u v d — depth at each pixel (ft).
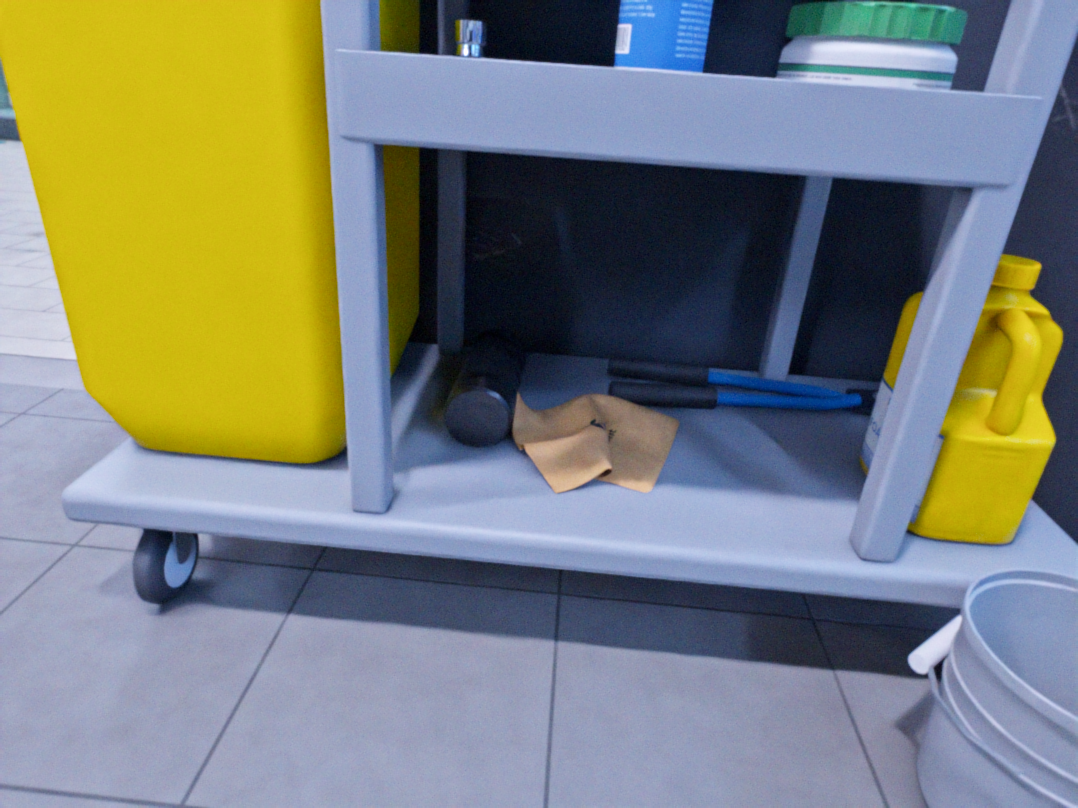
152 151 1.968
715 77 1.646
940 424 1.978
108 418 3.767
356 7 1.646
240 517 2.250
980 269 1.790
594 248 3.484
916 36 1.763
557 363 3.491
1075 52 2.837
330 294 2.153
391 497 2.309
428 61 1.677
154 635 2.421
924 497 2.270
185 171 1.985
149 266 2.115
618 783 2.027
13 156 11.219
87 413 3.803
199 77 1.875
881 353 3.599
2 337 4.661
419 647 2.446
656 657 2.471
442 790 1.975
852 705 2.333
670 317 3.603
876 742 2.208
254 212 2.020
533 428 2.823
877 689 2.402
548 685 2.331
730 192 3.325
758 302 3.536
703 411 3.097
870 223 3.336
